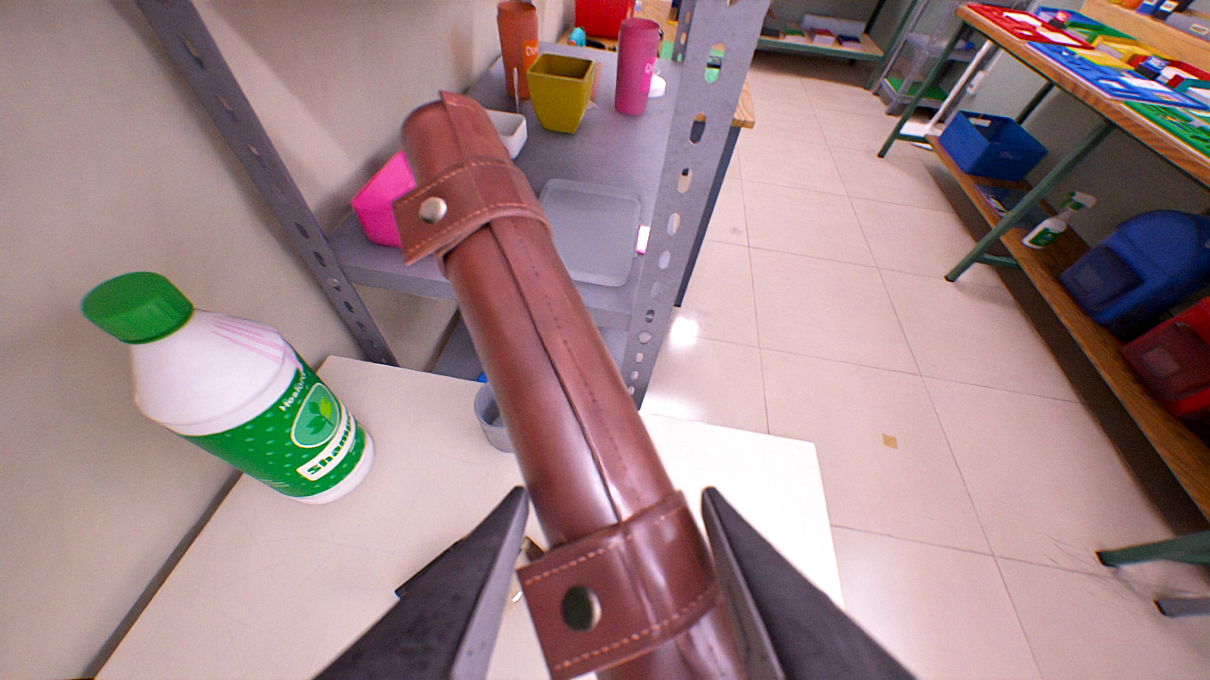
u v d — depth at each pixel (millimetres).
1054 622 1019
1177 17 1584
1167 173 1655
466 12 722
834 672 67
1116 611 1045
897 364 1510
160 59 296
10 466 256
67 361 274
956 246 2018
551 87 584
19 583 269
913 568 1074
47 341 263
